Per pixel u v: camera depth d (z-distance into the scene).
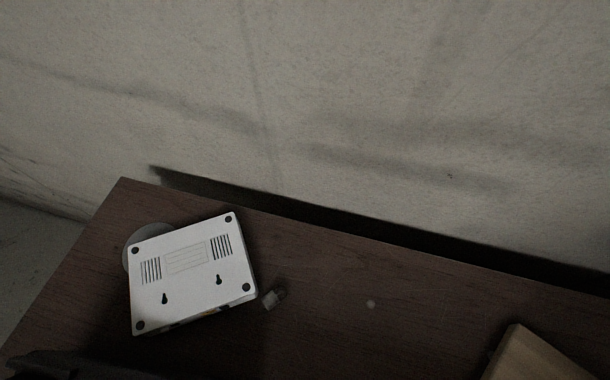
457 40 0.185
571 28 0.162
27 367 0.233
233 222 0.350
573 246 0.334
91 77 0.335
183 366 0.301
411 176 0.314
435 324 0.304
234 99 0.294
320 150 0.323
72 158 0.590
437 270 0.331
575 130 0.212
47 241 1.206
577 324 0.295
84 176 0.669
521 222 0.325
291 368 0.293
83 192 0.798
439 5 0.171
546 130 0.219
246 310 0.324
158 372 0.259
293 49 0.225
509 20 0.167
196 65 0.270
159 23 0.242
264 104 0.287
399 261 0.340
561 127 0.214
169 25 0.241
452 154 0.269
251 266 0.345
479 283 0.321
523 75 0.191
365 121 0.266
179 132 0.380
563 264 0.373
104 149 0.502
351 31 0.200
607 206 0.266
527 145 0.236
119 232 0.385
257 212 0.385
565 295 0.309
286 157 0.355
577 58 0.173
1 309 1.076
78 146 0.525
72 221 1.246
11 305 1.081
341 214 0.442
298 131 0.307
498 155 0.254
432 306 0.313
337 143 0.304
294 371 0.292
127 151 0.480
